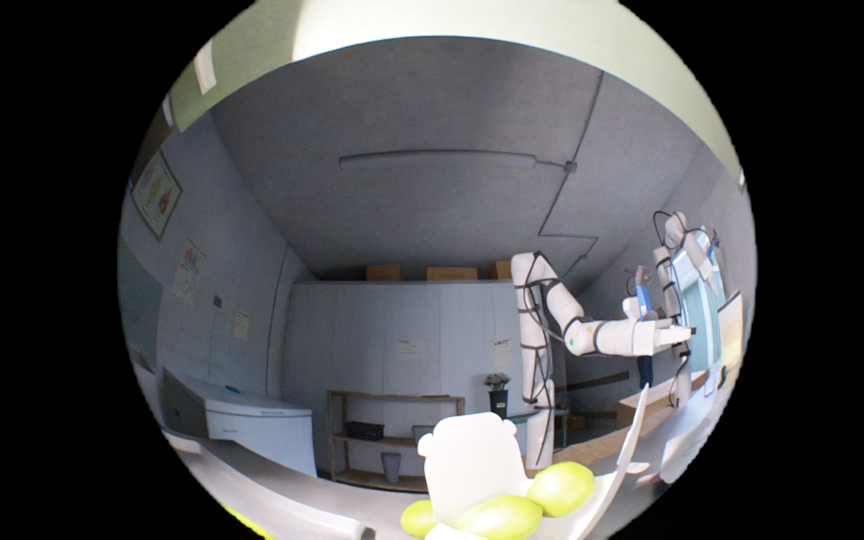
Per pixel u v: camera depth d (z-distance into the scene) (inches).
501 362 99.33
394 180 81.73
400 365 99.52
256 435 36.49
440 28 5.13
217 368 52.55
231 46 2.98
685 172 58.25
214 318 56.13
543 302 188.53
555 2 3.17
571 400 170.33
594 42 4.31
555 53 38.07
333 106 54.04
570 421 145.63
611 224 99.28
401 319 108.55
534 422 26.28
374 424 83.05
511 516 3.87
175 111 3.69
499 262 124.24
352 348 102.39
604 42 4.08
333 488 11.03
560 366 194.22
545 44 5.18
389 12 4.36
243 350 70.39
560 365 194.64
